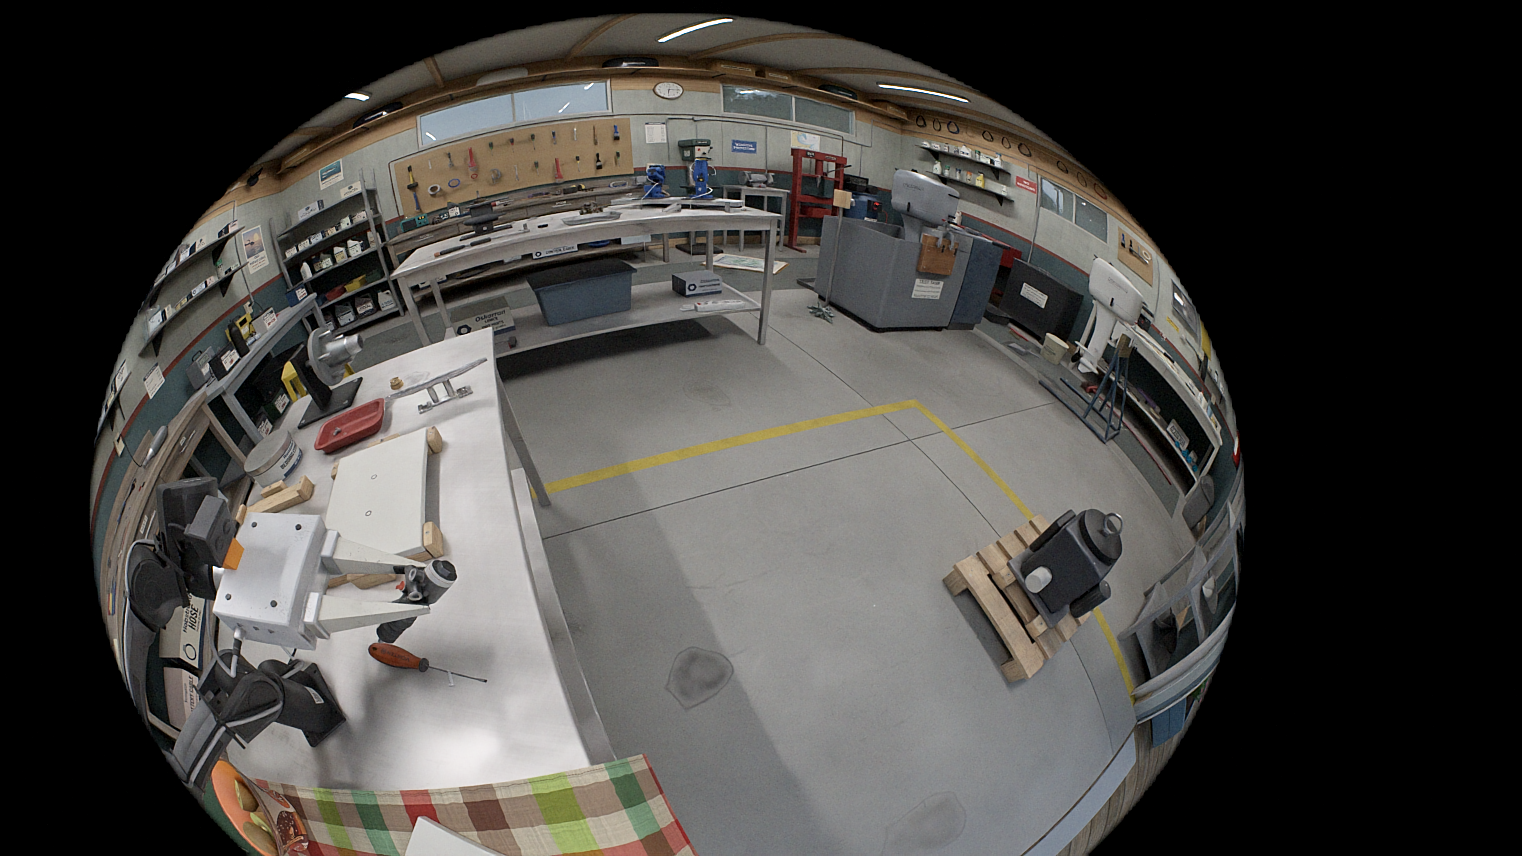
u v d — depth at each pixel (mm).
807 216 3497
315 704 301
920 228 1758
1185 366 1016
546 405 1848
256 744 265
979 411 1797
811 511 1401
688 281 1994
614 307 1940
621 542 1346
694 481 1506
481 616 417
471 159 2156
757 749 911
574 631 1150
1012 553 1121
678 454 1598
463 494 533
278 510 526
